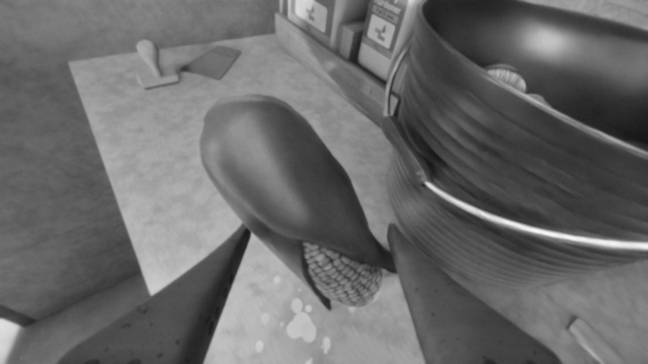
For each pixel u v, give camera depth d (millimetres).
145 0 590
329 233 128
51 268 884
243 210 126
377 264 145
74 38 562
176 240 314
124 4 574
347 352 263
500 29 372
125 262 1064
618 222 176
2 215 697
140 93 484
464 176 226
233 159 114
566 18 352
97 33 578
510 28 372
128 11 585
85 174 754
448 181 244
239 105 120
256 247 321
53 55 560
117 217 907
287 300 287
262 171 115
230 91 524
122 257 1037
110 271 1048
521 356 86
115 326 92
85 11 546
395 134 276
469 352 87
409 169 251
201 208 346
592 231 190
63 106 625
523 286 303
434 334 95
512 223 197
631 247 163
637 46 325
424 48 225
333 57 536
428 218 296
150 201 343
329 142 464
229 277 125
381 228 363
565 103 386
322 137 470
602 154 149
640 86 327
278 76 585
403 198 330
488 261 274
